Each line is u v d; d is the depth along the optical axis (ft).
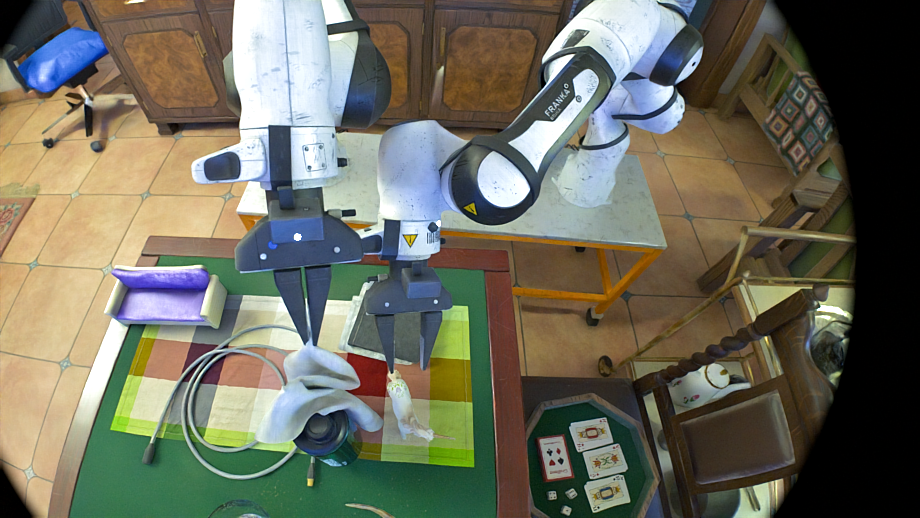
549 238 3.523
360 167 3.978
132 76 5.927
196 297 2.318
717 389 3.209
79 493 1.830
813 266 3.579
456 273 2.591
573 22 1.629
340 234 1.270
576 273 5.347
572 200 3.676
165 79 5.969
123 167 6.600
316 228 1.024
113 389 2.160
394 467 1.960
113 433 2.022
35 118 7.618
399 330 2.268
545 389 2.999
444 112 6.353
